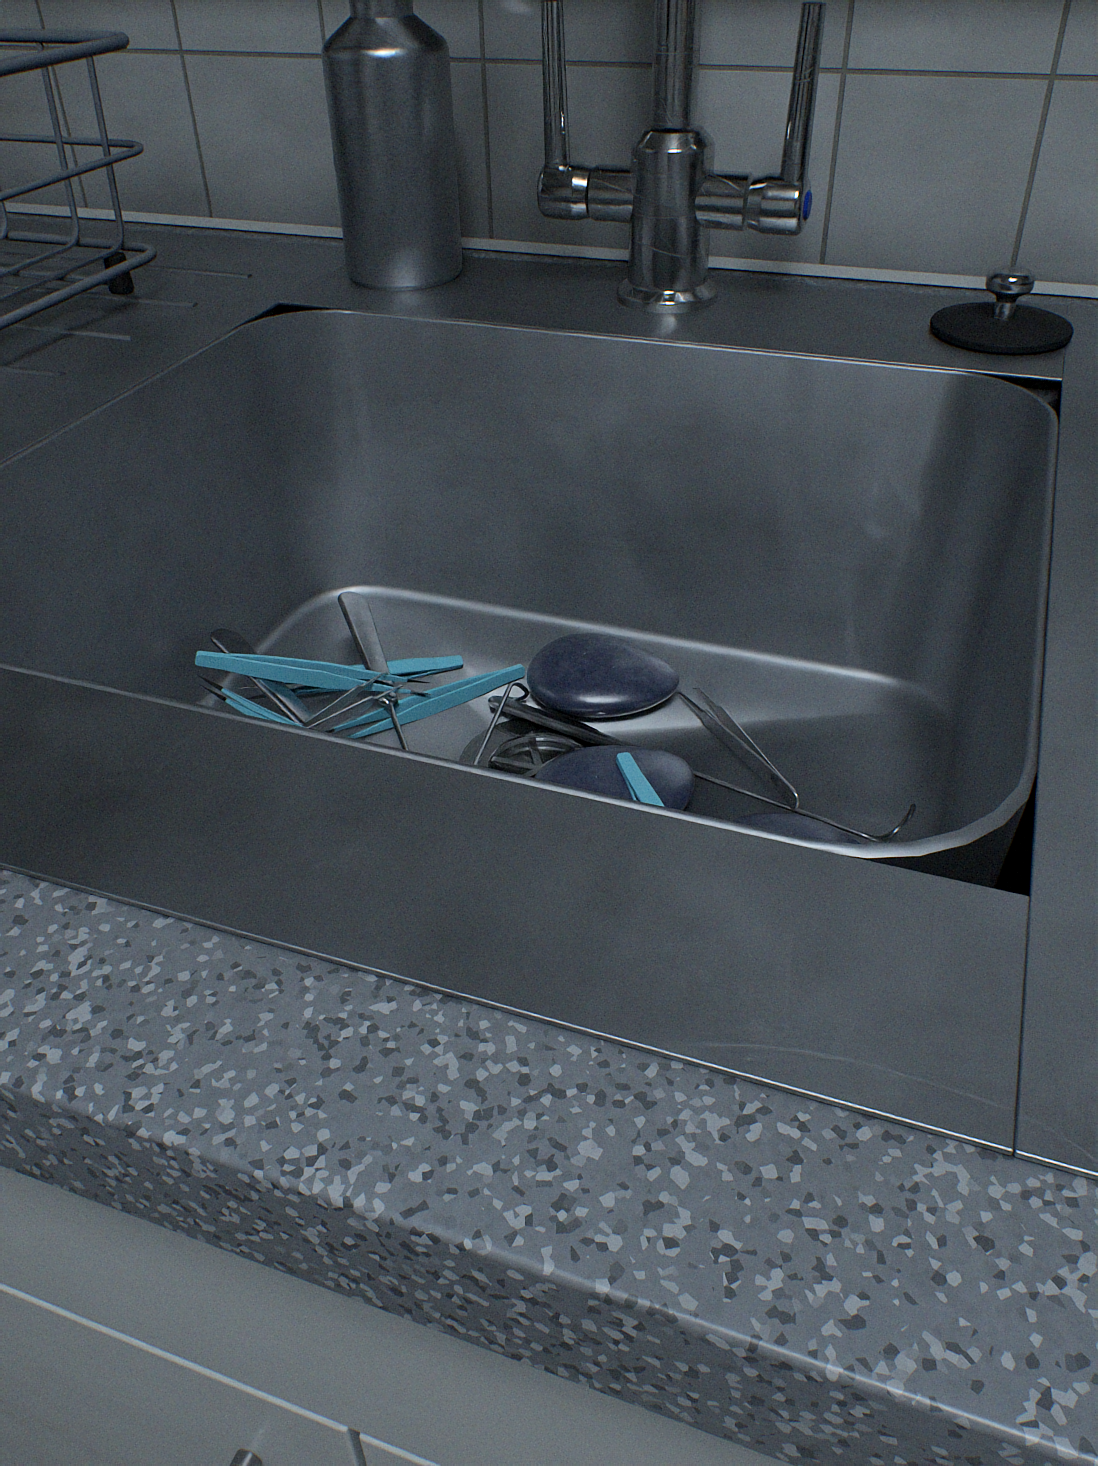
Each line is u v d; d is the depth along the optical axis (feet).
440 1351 0.973
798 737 1.932
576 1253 0.671
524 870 0.914
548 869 0.914
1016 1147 0.712
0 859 0.938
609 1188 0.703
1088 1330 0.630
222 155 2.444
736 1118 0.740
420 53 1.918
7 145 2.612
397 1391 1.056
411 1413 1.074
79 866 0.929
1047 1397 0.603
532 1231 0.682
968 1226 0.679
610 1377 0.707
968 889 0.886
